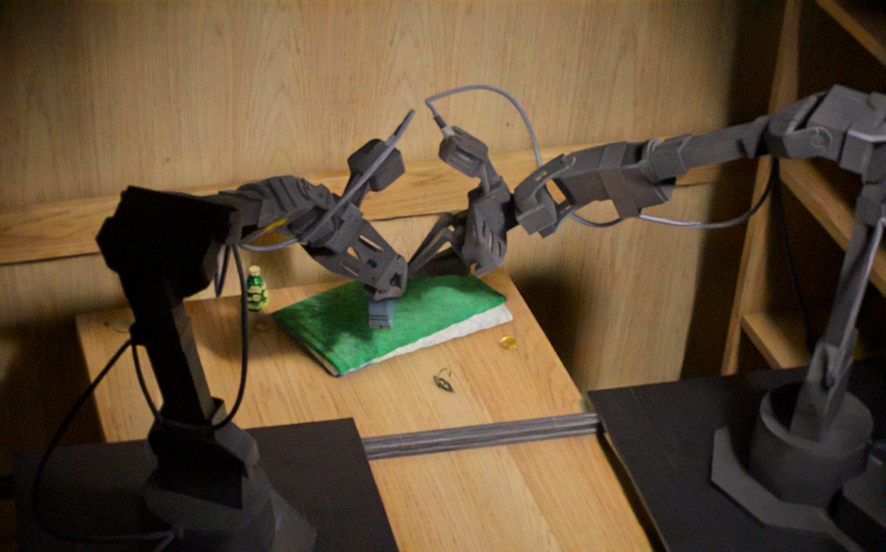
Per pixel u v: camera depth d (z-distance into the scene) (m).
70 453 1.859
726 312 2.567
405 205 2.261
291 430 1.917
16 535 2.398
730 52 2.305
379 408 2.002
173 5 2.024
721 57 2.306
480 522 1.851
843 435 1.833
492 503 1.877
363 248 1.819
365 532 1.788
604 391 2.009
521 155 2.280
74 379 2.280
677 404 1.997
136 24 2.023
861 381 2.054
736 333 2.379
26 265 2.160
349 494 1.835
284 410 1.988
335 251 1.824
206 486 1.678
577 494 1.897
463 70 2.197
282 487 1.837
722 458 1.906
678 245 2.466
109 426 1.943
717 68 2.314
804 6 2.106
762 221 2.280
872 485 1.810
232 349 2.078
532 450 1.956
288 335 2.108
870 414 2.001
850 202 2.132
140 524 1.761
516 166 2.280
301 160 2.199
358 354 2.045
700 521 1.831
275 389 2.019
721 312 2.564
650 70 2.283
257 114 2.142
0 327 2.199
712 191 2.430
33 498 1.498
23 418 2.290
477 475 1.914
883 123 1.677
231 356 2.066
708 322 2.567
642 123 2.327
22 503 1.787
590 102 2.283
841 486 1.837
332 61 2.132
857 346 2.316
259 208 1.615
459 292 2.163
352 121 2.190
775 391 1.891
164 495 1.692
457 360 2.087
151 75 2.067
